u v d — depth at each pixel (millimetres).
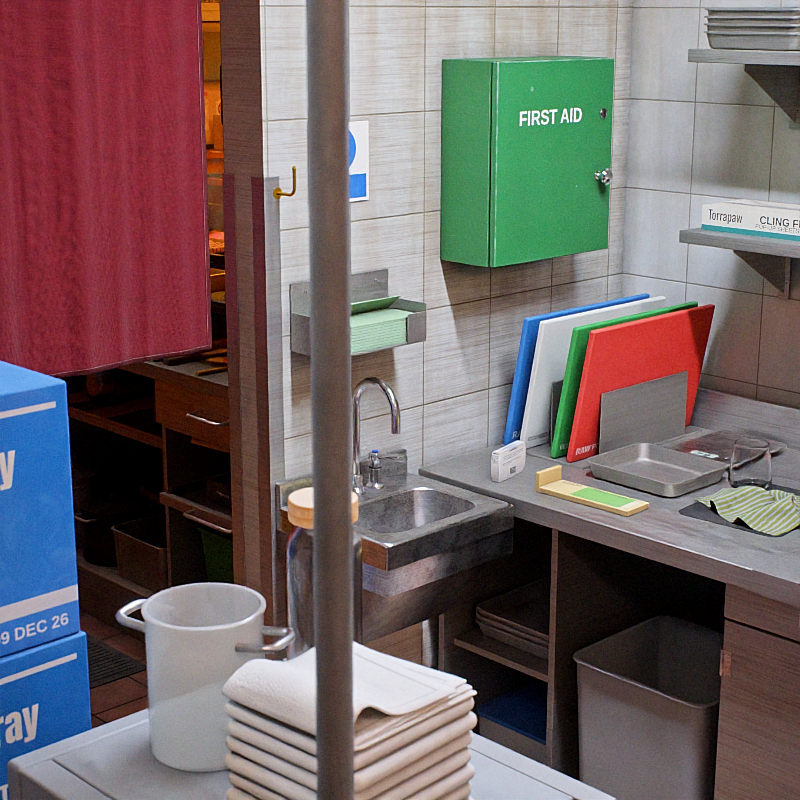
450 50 2988
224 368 4007
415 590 2758
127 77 2671
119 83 2663
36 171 2576
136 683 4135
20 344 2617
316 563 833
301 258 2816
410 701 1127
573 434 3090
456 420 3201
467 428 3231
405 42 2899
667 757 2839
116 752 1284
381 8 2841
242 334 2846
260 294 2783
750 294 3269
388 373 3033
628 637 3092
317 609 839
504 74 2888
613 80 3120
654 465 3118
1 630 1356
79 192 2632
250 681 1138
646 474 3057
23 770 1254
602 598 3082
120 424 4406
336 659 842
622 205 3464
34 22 2521
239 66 2713
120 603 4458
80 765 1262
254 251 2773
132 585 4434
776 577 2508
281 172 2745
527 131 2964
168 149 2751
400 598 2747
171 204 2777
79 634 1416
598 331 3013
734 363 3331
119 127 2680
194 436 4073
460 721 1156
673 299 3419
